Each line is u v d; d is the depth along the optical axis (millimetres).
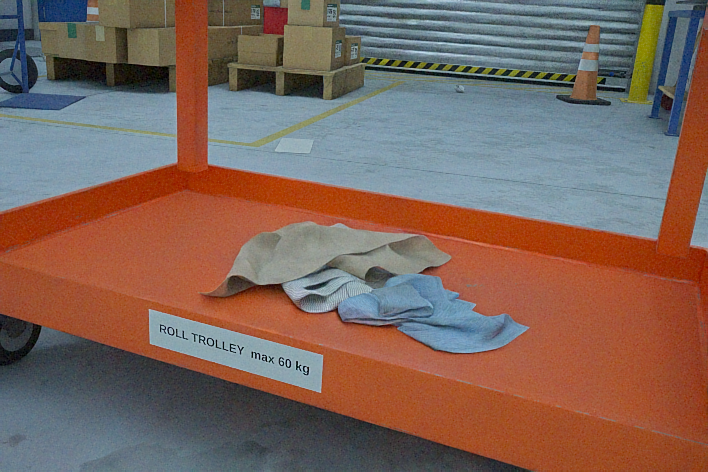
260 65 3820
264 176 1276
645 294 984
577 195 2076
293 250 997
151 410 877
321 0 3649
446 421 626
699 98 906
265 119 3021
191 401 901
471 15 5264
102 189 1139
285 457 804
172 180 1306
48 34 3688
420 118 3325
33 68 3242
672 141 3142
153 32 3390
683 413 689
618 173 2411
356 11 5479
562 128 3305
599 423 570
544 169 2398
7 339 933
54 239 1047
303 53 3728
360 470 790
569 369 761
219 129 2730
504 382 725
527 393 597
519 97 4422
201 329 711
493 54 5302
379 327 830
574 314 903
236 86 3839
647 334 859
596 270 1066
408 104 3775
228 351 704
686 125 920
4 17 2995
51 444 799
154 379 947
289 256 984
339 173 2153
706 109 906
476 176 2232
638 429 559
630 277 1046
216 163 2178
